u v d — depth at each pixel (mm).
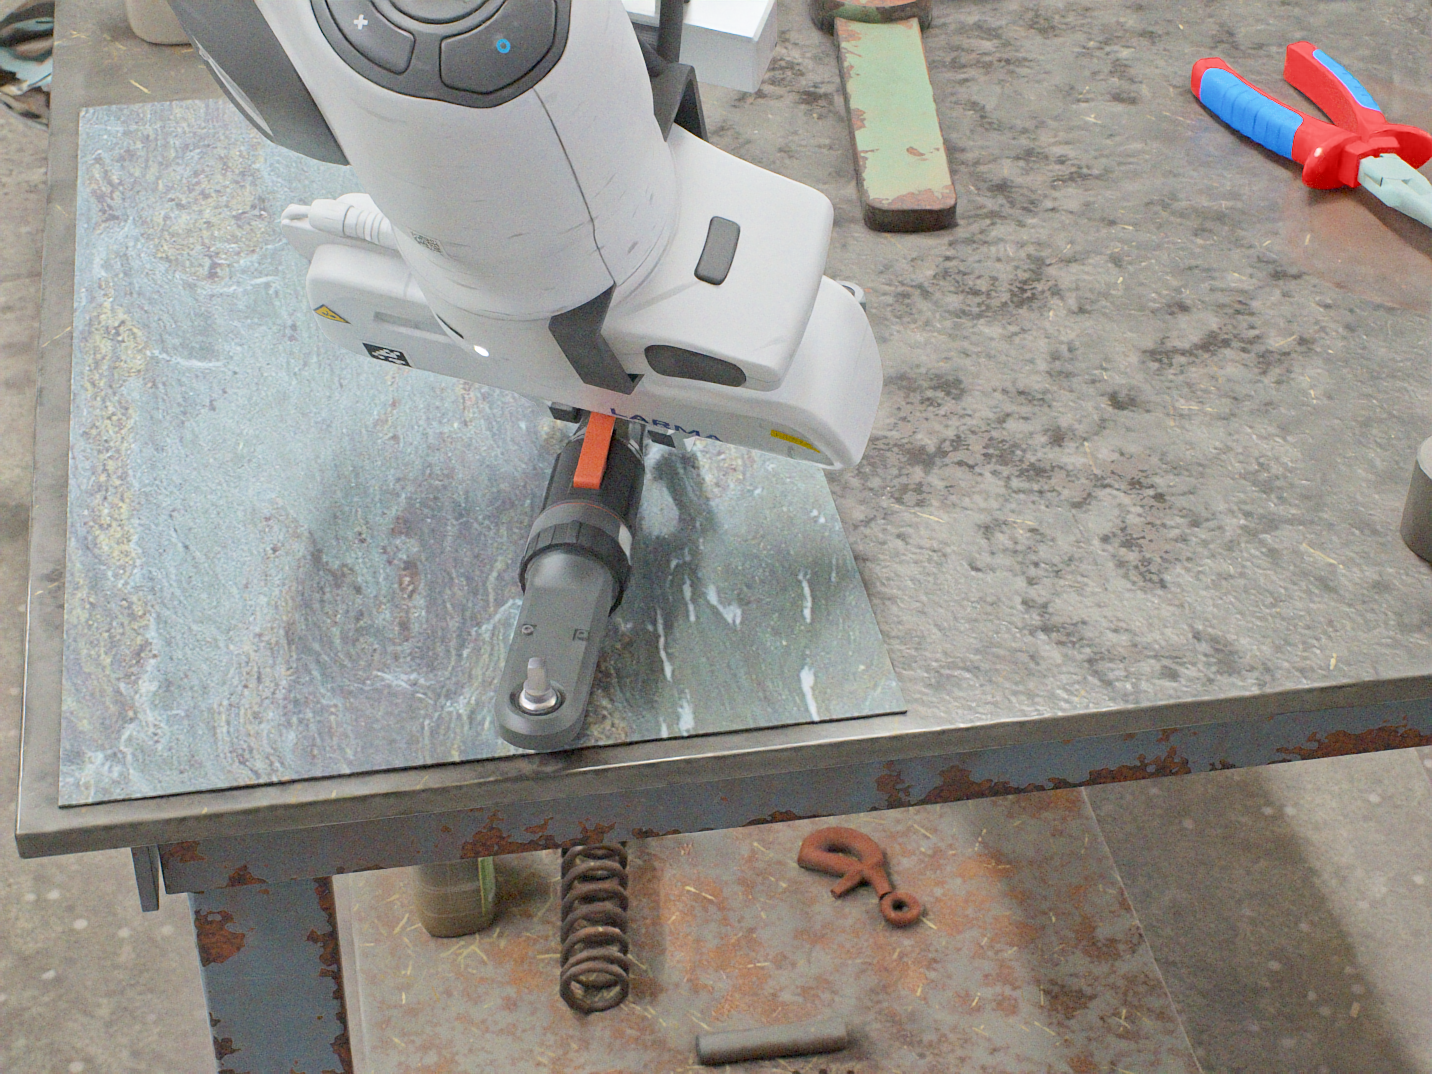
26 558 2244
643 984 1580
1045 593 894
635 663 859
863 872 1644
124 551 901
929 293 1045
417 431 961
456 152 661
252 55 705
